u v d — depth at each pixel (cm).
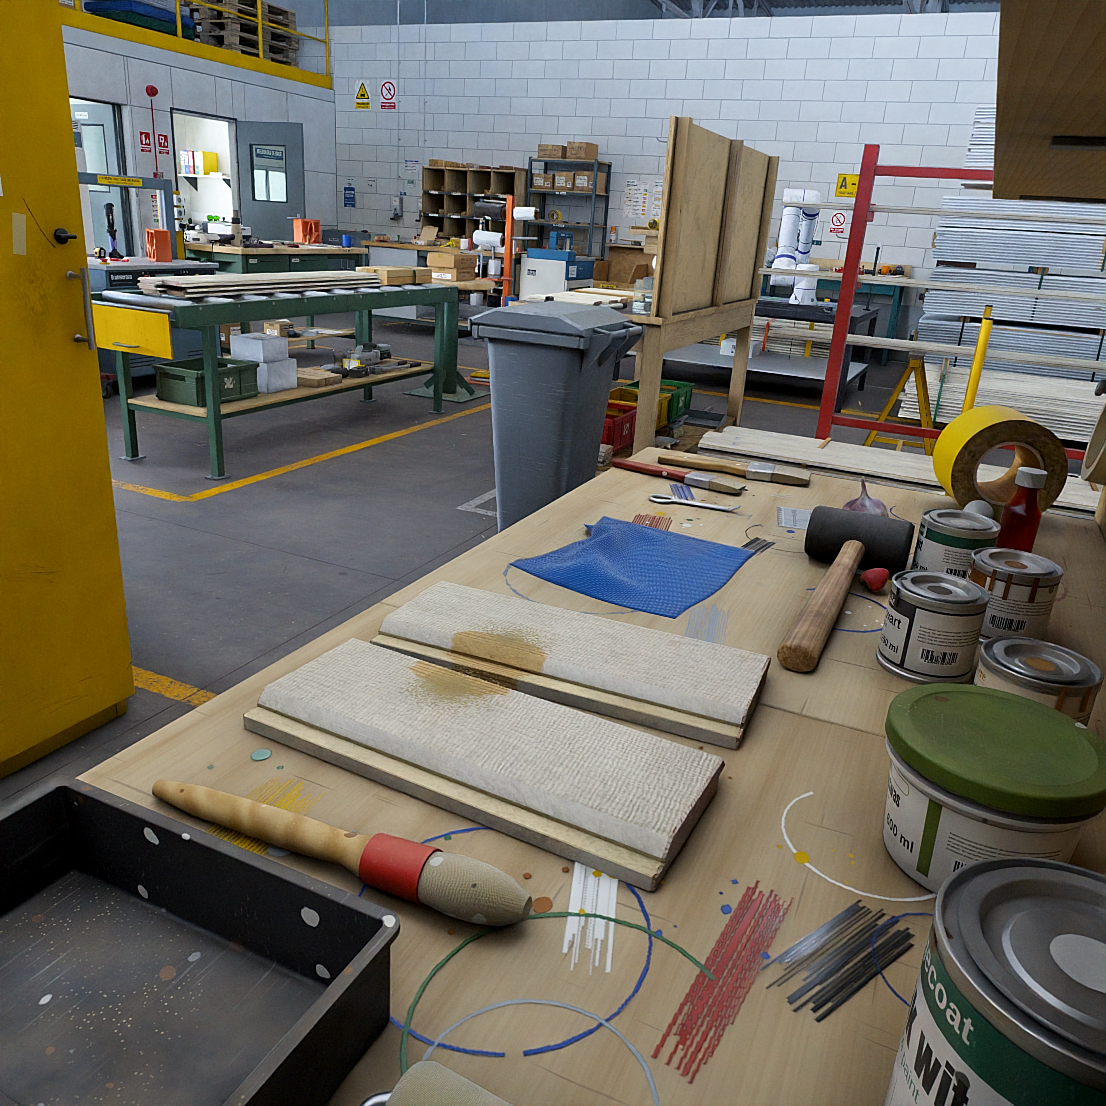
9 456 180.6
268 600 295.3
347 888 47.2
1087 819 45.7
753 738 63.8
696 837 53.0
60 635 200.0
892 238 966.7
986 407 120.2
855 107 945.6
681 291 378.3
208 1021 38.7
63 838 45.8
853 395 760.5
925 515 94.6
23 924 43.1
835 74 944.5
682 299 381.8
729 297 453.0
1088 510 321.4
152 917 44.0
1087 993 28.7
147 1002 39.4
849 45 931.6
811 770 60.5
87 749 210.5
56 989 39.7
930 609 71.4
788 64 960.2
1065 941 30.8
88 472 198.1
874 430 413.2
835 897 49.0
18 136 169.4
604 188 1066.6
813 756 62.1
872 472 345.5
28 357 180.0
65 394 189.1
